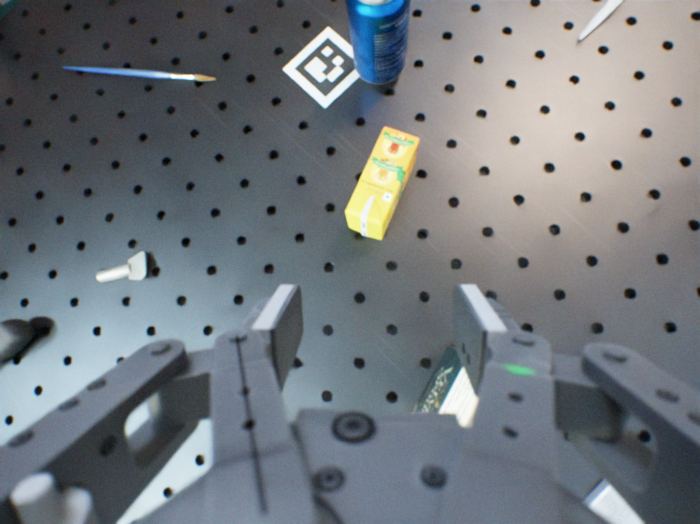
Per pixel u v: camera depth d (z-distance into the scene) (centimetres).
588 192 39.8
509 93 42.5
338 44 45.9
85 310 44.4
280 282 42.2
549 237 39.5
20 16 52.7
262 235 43.3
